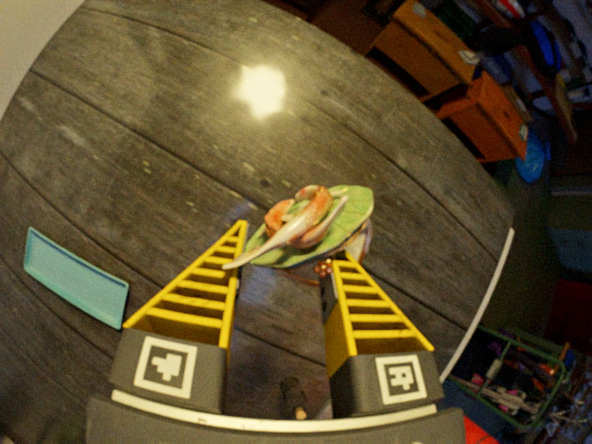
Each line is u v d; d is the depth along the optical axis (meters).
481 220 0.533
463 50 0.942
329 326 0.114
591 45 0.393
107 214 0.367
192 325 0.086
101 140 0.353
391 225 0.475
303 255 0.116
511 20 0.651
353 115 0.446
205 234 0.407
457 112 1.184
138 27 0.341
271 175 0.423
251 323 0.431
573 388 1.435
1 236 0.297
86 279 0.358
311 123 0.431
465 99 1.122
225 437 0.051
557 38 0.617
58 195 0.338
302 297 0.447
